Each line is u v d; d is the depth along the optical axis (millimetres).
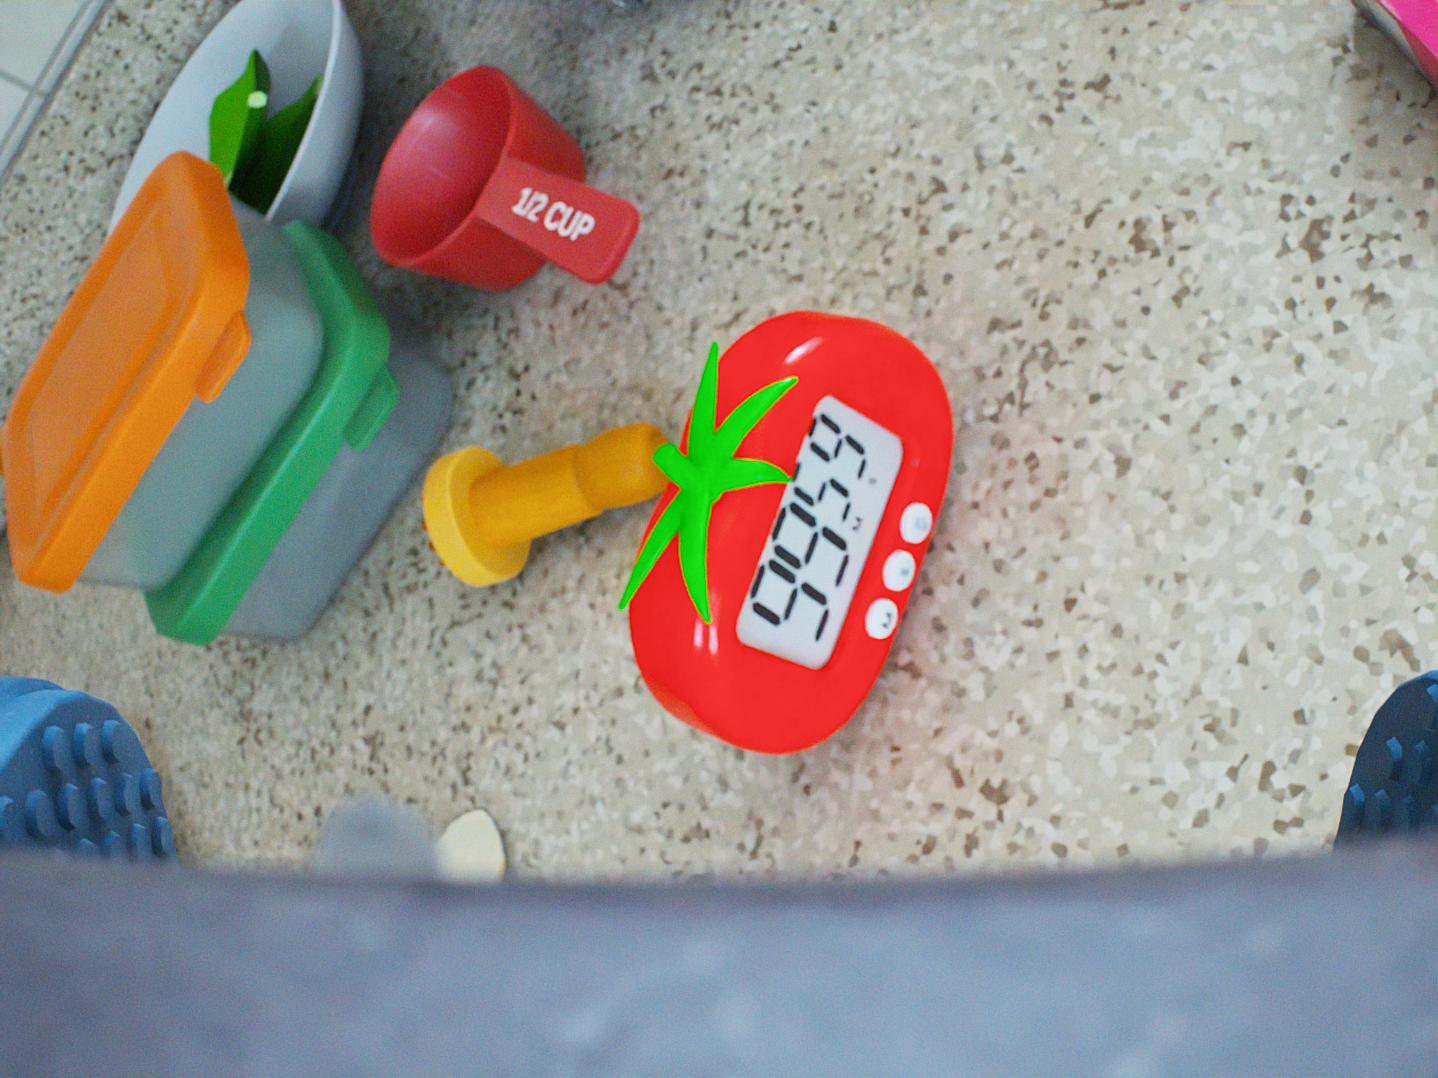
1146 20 353
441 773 445
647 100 479
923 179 388
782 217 419
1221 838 281
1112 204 345
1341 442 289
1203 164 331
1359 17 311
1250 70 328
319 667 507
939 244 378
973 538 344
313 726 499
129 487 432
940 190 383
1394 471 279
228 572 468
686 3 483
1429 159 291
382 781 464
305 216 542
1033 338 349
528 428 467
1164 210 334
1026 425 343
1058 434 337
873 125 406
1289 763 277
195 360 414
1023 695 322
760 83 444
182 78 647
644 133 475
